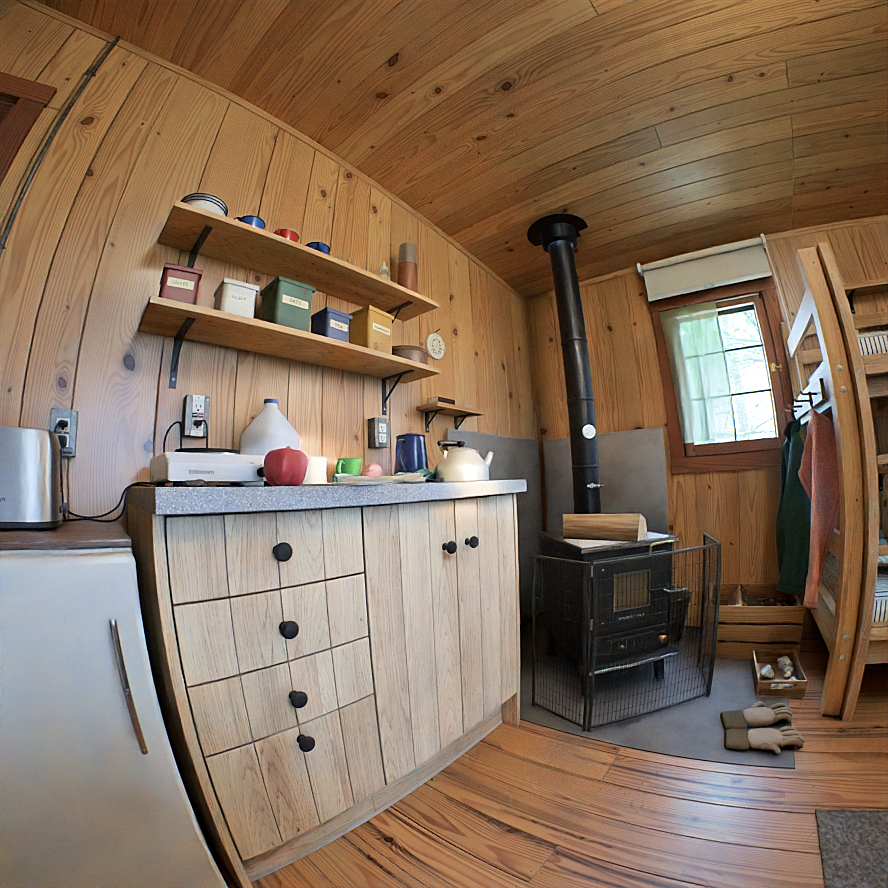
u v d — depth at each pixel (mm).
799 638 1163
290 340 1062
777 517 1419
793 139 965
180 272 805
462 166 1491
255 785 495
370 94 1108
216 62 848
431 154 1425
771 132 980
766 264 1544
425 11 775
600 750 960
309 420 1272
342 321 1213
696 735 910
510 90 1086
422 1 737
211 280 1016
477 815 737
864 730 604
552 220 1788
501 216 1813
